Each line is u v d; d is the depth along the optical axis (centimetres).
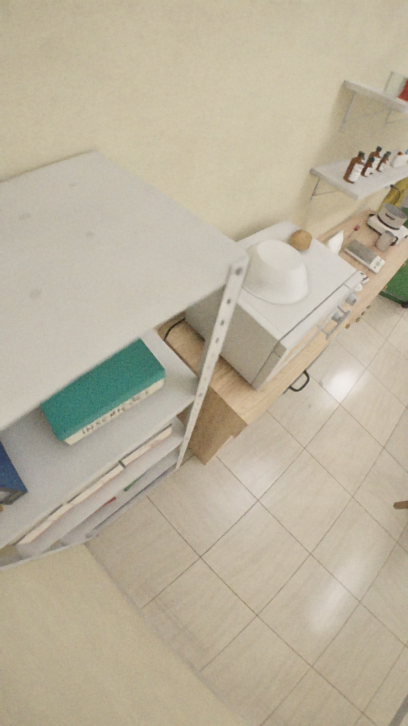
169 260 25.3
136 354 48.2
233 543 137.7
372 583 129.0
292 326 67.4
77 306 21.6
